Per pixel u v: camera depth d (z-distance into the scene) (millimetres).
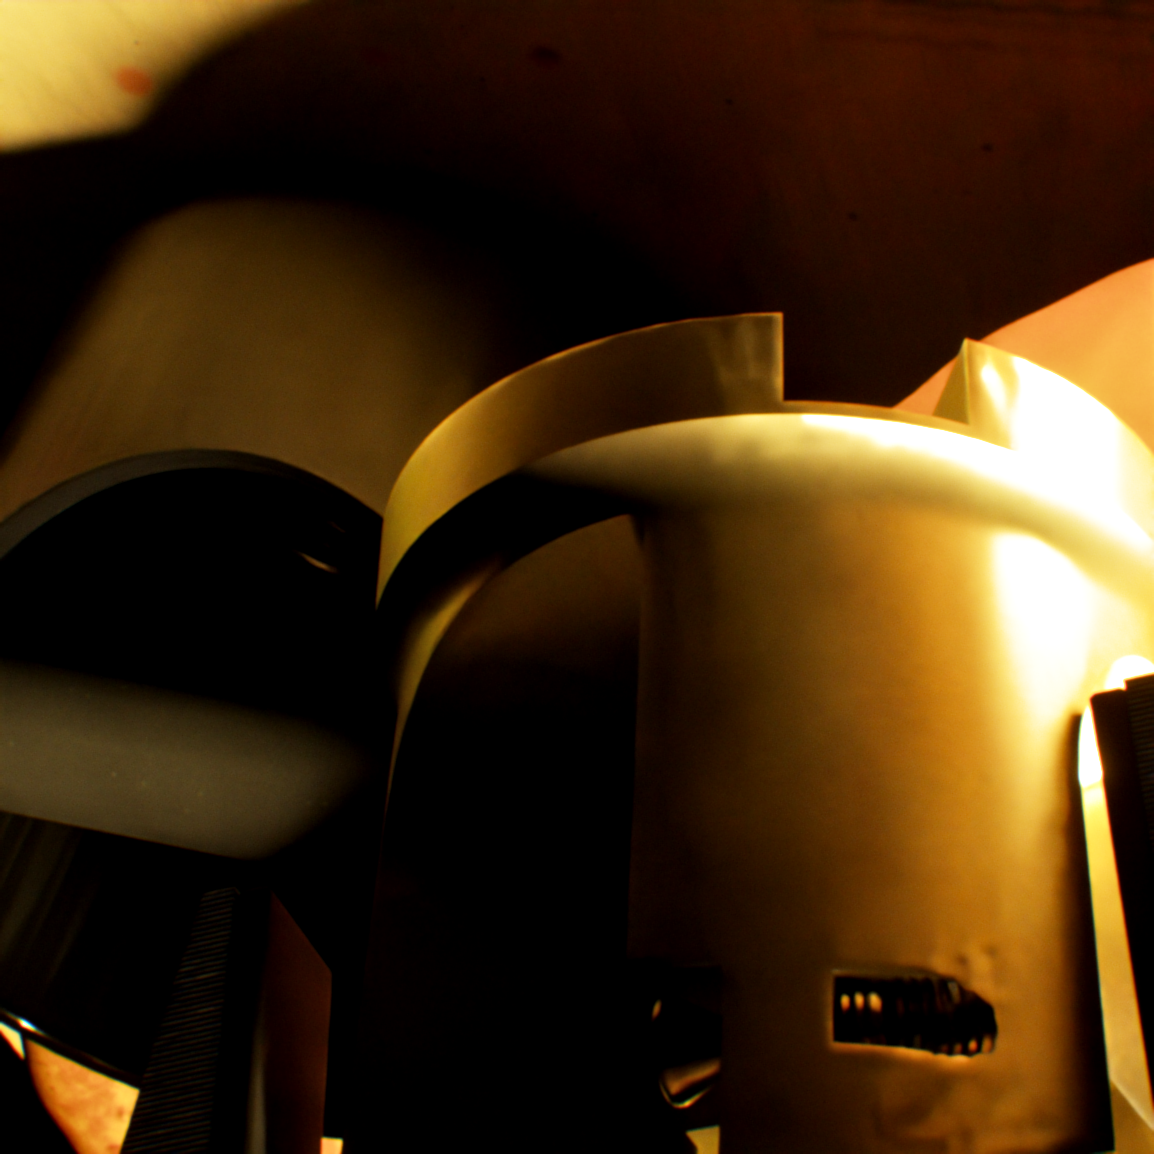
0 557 421
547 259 438
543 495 170
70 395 431
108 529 498
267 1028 169
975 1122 144
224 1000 170
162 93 456
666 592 163
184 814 435
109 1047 471
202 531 514
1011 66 406
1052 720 161
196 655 506
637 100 430
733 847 152
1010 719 160
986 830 154
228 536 517
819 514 164
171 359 424
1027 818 156
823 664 158
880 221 436
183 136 462
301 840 431
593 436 169
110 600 496
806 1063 145
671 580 163
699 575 163
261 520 518
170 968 480
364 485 408
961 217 431
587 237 456
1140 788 158
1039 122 413
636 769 156
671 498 166
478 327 427
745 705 157
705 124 430
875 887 151
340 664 515
